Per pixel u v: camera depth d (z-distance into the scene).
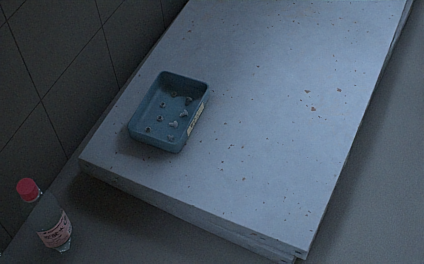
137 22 1.250
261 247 1.026
